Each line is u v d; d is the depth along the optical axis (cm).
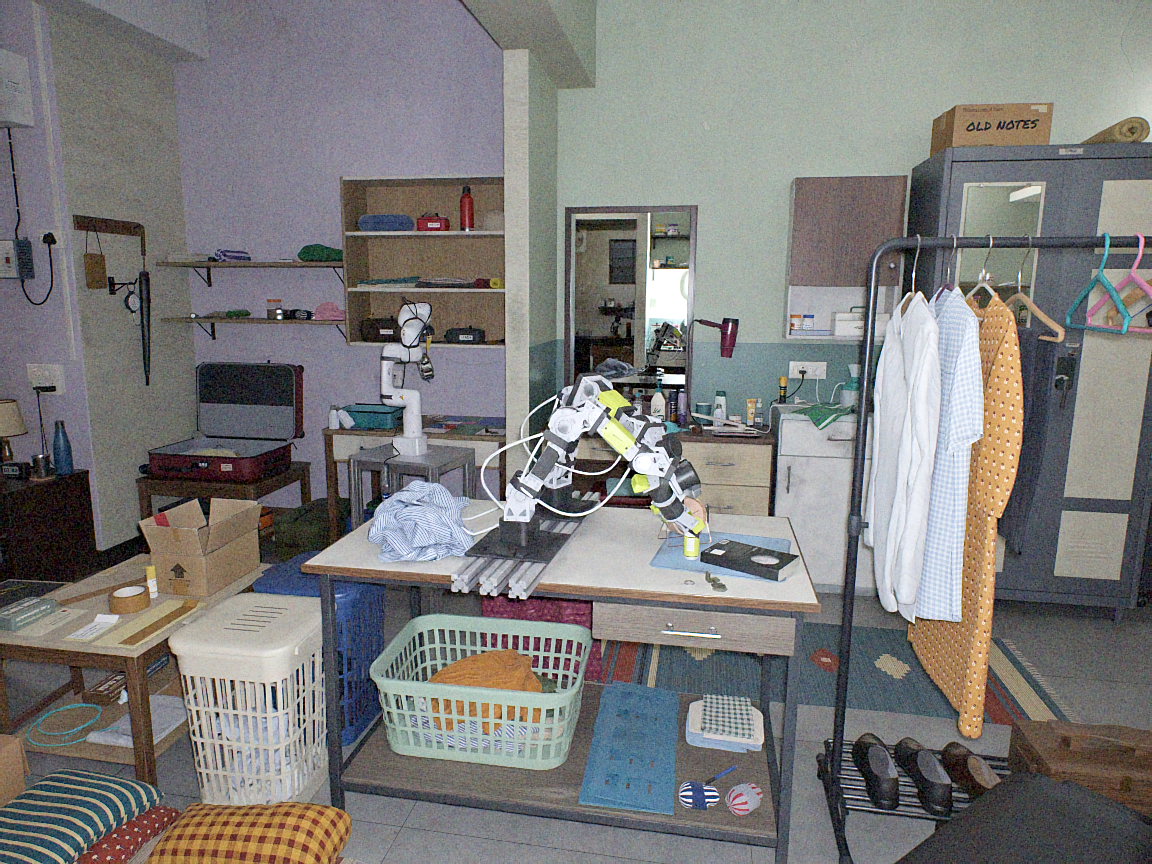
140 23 353.6
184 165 415.7
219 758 192.1
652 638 168.4
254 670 184.4
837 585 350.0
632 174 373.5
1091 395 304.1
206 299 427.1
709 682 268.6
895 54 343.6
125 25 350.4
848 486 336.7
